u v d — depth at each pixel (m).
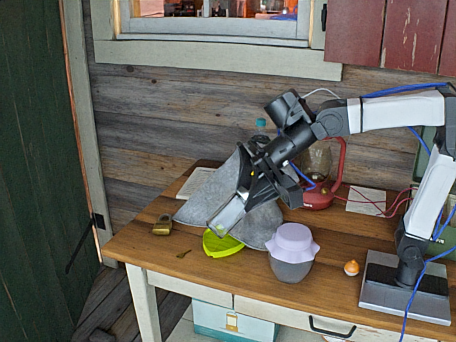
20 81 1.182
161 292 1.873
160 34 1.386
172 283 1.041
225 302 0.997
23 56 1.192
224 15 6.678
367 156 1.314
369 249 1.005
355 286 0.876
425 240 0.762
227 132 1.474
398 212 1.173
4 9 1.052
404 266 0.819
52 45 1.415
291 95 0.735
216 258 0.976
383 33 1.042
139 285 1.073
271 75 1.318
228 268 0.941
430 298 0.807
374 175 1.329
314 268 0.939
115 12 1.426
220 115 1.451
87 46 1.543
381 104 0.691
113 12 1.421
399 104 0.680
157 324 1.186
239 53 1.300
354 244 1.027
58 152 1.505
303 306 0.832
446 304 0.786
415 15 0.973
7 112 1.108
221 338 1.359
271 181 0.741
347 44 1.076
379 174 1.321
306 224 1.120
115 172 1.763
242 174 0.810
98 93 1.618
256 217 1.068
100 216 1.886
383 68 1.176
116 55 1.477
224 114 1.443
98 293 1.847
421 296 0.815
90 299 1.805
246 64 1.308
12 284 1.112
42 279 1.325
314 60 1.220
